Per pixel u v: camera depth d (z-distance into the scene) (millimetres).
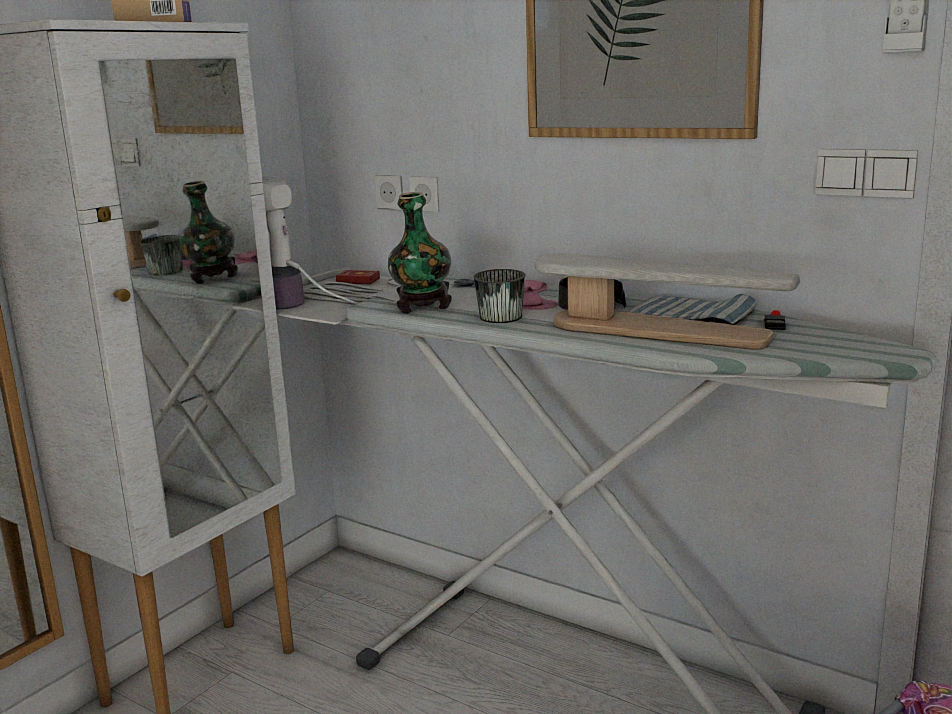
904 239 1679
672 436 2052
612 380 2101
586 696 2067
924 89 1598
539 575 2375
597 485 2011
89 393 1746
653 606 2201
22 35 1569
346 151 2364
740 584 2054
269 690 2128
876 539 1854
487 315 1781
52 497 1931
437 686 2120
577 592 2304
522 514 2353
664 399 2039
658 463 2091
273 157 2366
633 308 1822
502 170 2118
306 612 2432
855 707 1964
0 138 1688
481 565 2077
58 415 1830
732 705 2020
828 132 1704
